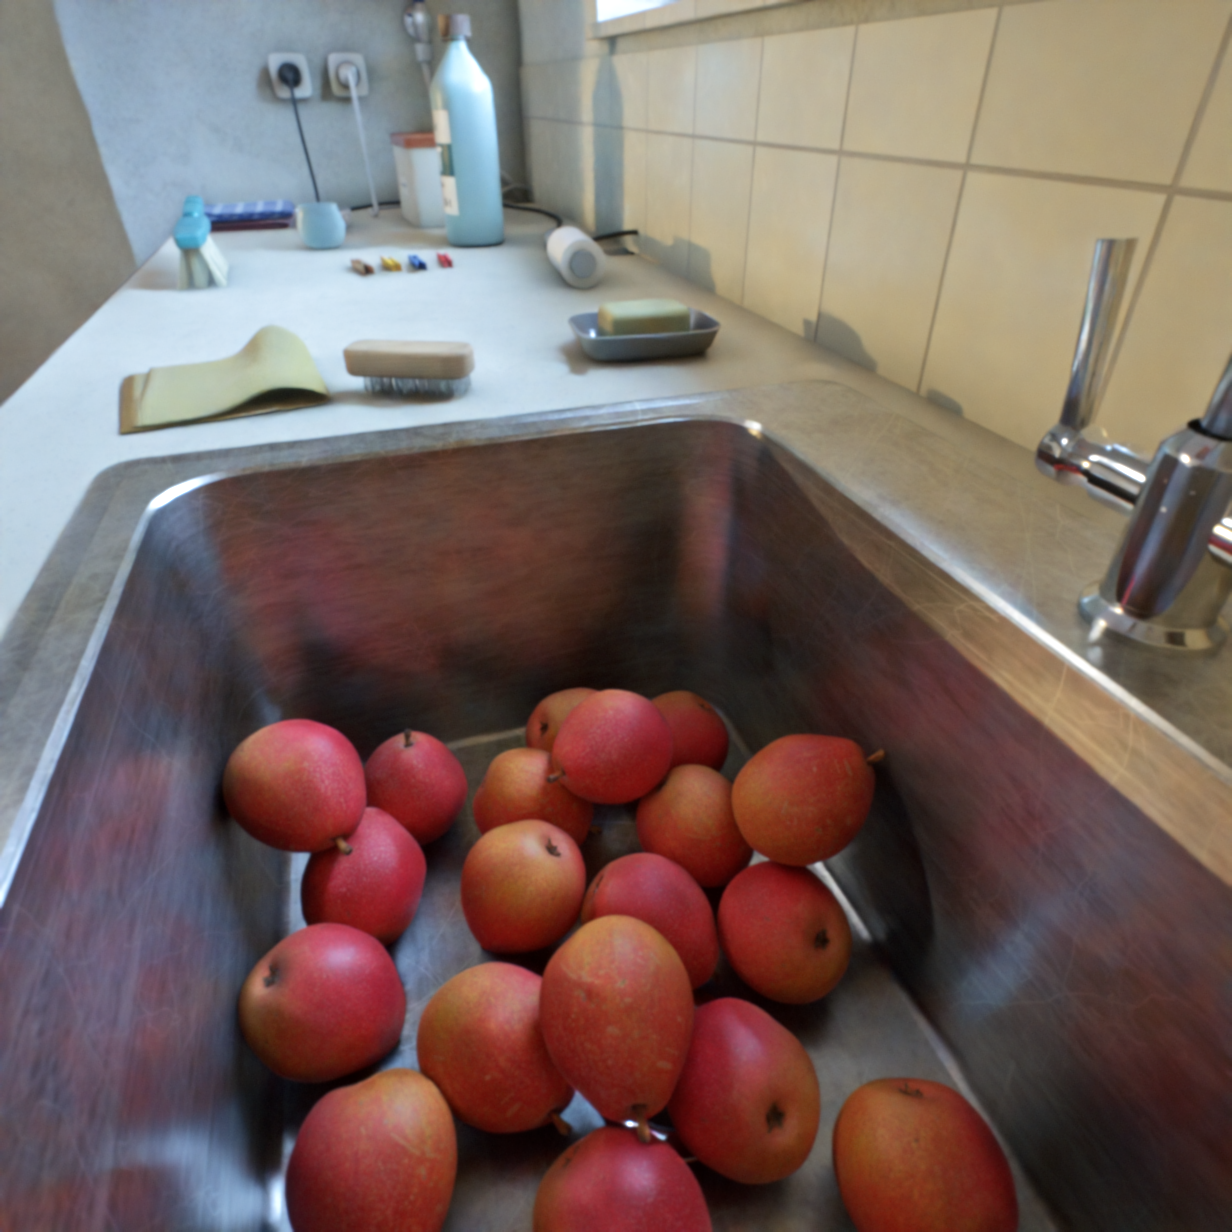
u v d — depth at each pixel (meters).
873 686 0.434
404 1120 0.328
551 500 0.537
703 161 0.833
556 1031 0.335
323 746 0.427
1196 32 0.350
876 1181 0.316
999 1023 0.374
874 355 0.613
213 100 1.397
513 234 1.229
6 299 2.247
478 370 0.632
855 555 0.433
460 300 0.845
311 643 0.536
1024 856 0.343
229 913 0.401
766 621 0.548
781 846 0.408
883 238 0.578
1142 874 0.287
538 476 0.525
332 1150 0.317
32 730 0.275
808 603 0.489
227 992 0.374
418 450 0.493
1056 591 0.343
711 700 0.647
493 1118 0.355
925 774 0.401
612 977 0.333
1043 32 0.423
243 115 1.421
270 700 0.533
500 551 0.545
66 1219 0.217
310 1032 0.361
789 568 0.506
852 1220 0.334
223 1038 0.356
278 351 0.595
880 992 0.443
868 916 0.473
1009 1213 0.307
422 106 1.496
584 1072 0.327
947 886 0.397
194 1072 0.318
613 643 0.615
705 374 0.617
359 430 0.523
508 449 0.509
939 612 0.374
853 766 0.416
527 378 0.614
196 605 0.461
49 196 2.152
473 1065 0.354
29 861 0.239
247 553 0.489
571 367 0.637
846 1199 0.332
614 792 0.466
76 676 0.301
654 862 0.436
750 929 0.410
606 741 0.460
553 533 0.550
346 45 1.412
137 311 0.818
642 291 0.873
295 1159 0.324
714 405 0.550
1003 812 0.351
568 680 0.620
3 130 2.052
